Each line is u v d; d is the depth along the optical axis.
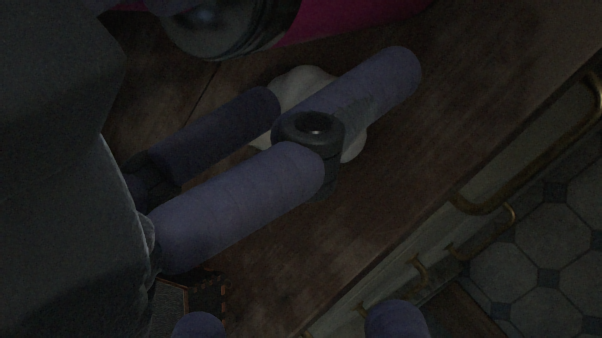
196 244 0.131
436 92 0.338
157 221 0.131
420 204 0.366
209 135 0.200
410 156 0.360
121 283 0.117
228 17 0.235
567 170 1.071
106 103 0.093
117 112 0.504
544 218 1.120
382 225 0.386
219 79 0.428
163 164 0.196
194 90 0.446
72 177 0.108
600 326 1.121
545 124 0.802
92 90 0.087
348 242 0.406
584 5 0.284
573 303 1.137
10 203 0.102
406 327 0.153
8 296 0.103
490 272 1.216
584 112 0.866
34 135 0.086
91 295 0.113
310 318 0.449
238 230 0.137
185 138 0.197
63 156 0.098
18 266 0.103
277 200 0.141
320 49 0.373
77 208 0.108
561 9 0.290
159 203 0.197
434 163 0.352
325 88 0.164
